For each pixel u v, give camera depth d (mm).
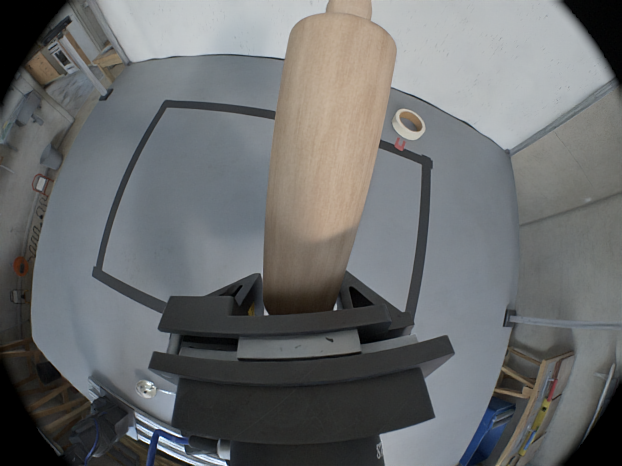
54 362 267
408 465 358
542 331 865
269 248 88
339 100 55
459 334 457
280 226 79
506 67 323
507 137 563
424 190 520
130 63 507
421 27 343
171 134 473
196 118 490
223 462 303
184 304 71
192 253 426
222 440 55
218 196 456
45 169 1022
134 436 267
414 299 462
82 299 351
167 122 479
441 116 595
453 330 458
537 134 451
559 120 334
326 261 83
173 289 405
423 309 460
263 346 61
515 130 511
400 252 480
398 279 467
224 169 470
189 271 418
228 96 514
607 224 470
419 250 486
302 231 76
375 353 55
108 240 398
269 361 60
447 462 361
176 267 415
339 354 59
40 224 951
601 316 404
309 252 80
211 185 459
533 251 1167
